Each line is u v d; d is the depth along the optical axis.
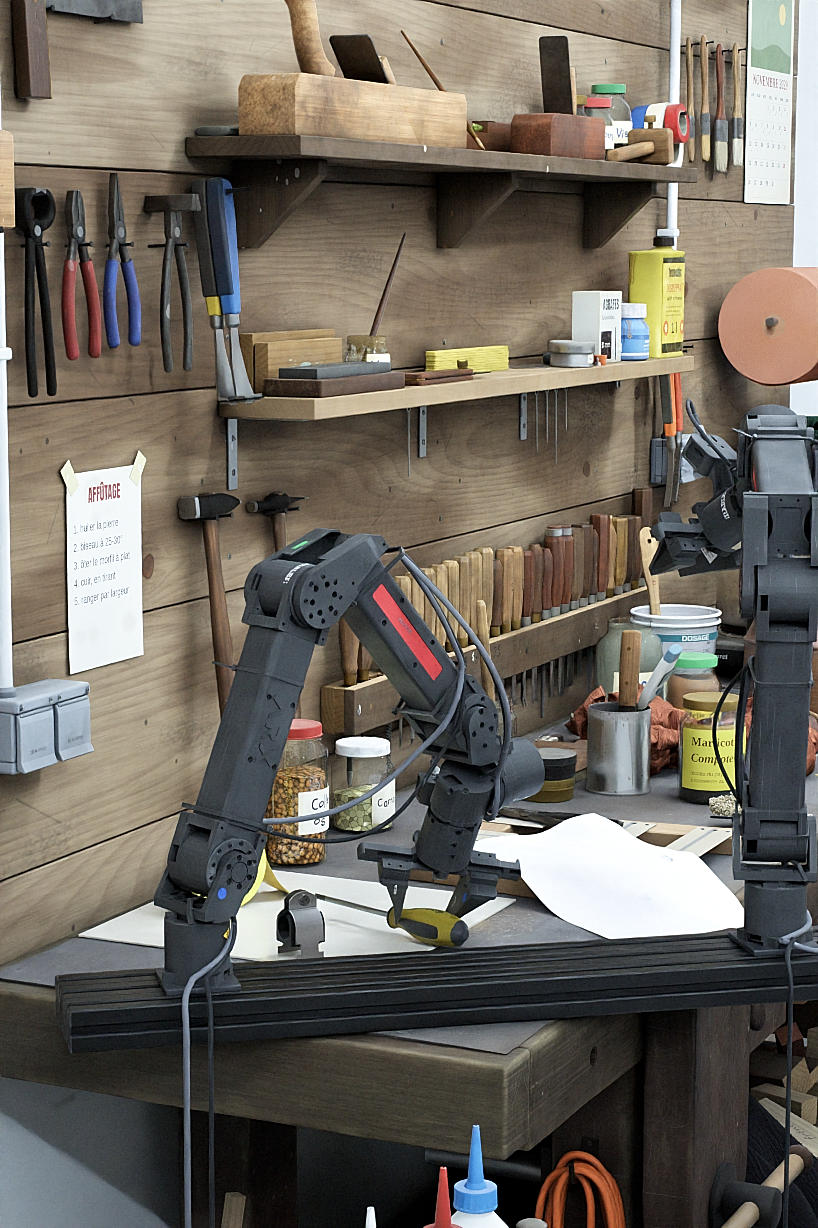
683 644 3.921
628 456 4.186
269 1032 2.346
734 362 4.468
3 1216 2.695
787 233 4.888
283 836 2.469
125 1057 2.457
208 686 2.973
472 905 2.639
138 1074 2.453
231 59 2.929
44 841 2.679
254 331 3.017
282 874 2.953
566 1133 2.695
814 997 2.473
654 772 3.527
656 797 3.384
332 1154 3.401
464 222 3.436
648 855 2.885
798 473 2.454
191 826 2.383
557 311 3.866
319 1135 3.362
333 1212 3.415
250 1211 2.888
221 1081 2.413
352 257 3.235
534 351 3.795
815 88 5.065
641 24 4.111
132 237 2.759
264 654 2.379
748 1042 2.755
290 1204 2.976
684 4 4.287
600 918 2.765
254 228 2.943
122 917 2.763
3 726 2.531
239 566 3.022
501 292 3.670
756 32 4.626
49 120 2.603
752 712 2.461
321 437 3.192
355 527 3.294
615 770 3.387
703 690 3.779
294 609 2.372
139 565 2.811
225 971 2.388
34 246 2.556
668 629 3.918
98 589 2.738
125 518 2.778
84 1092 2.825
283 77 2.806
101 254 2.705
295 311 3.107
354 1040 2.357
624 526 4.067
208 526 2.906
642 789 3.402
